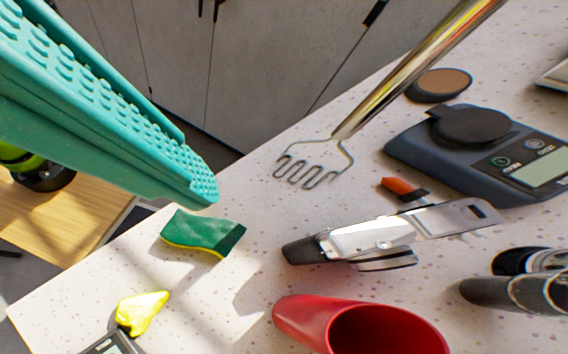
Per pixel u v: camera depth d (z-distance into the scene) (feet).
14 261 4.601
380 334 0.579
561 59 0.817
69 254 1.407
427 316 0.695
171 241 0.853
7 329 4.204
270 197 0.904
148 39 3.244
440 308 0.694
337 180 0.867
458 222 0.515
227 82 2.855
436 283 0.713
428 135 0.751
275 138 0.972
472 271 0.702
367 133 0.893
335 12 1.656
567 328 0.623
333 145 0.908
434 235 0.517
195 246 0.836
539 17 0.875
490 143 0.678
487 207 0.519
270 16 1.964
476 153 0.705
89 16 3.803
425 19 1.398
